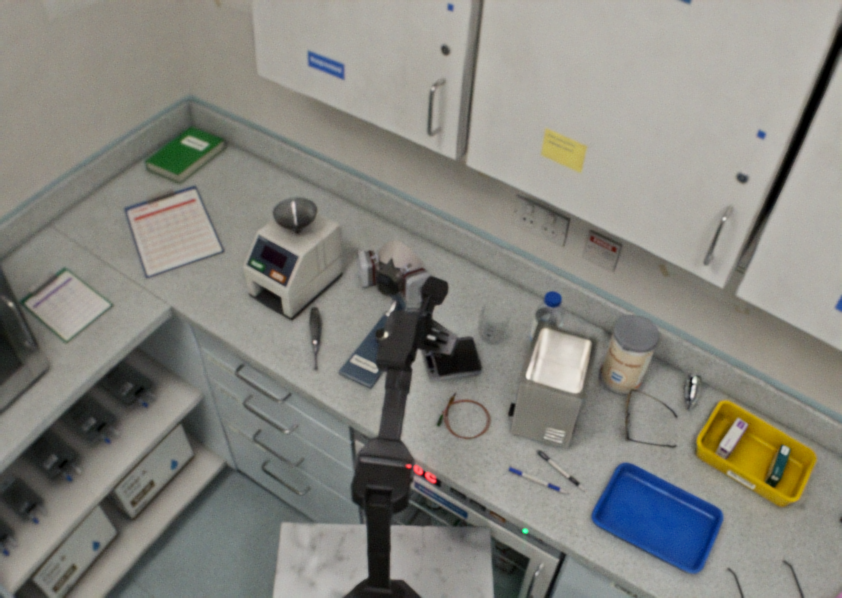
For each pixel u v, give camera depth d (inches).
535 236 74.03
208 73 80.78
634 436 69.20
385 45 53.07
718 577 61.77
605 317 75.22
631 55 44.69
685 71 43.71
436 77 53.00
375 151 76.66
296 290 68.70
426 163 74.38
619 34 44.06
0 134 62.77
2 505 69.16
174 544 90.77
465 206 75.87
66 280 68.99
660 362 75.20
